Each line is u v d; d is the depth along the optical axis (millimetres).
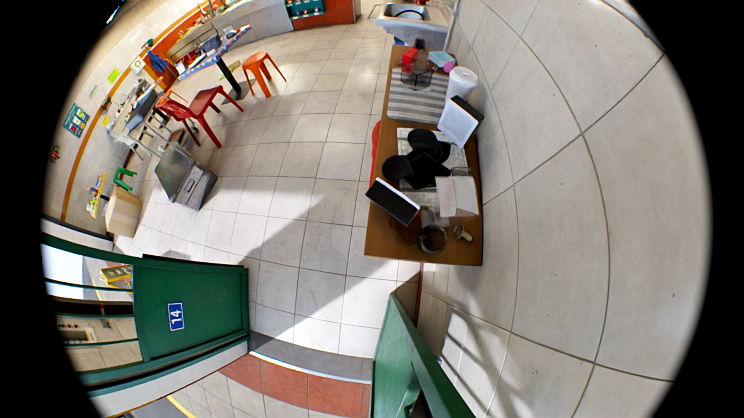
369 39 1858
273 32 1995
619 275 92
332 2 1591
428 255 461
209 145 1499
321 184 1364
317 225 1298
